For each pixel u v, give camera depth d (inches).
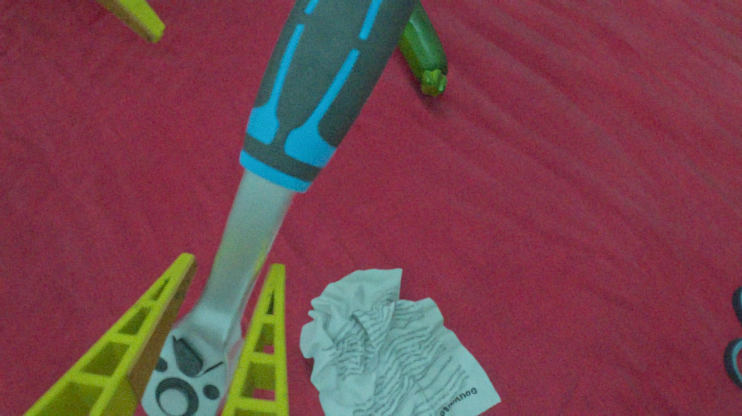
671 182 16.24
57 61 15.46
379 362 13.17
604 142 16.49
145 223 13.88
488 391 12.81
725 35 19.25
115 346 4.79
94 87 15.24
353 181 14.99
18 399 11.81
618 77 17.61
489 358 13.55
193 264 6.14
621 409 13.36
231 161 14.82
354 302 13.16
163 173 14.46
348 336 12.81
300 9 4.81
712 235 15.69
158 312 5.19
